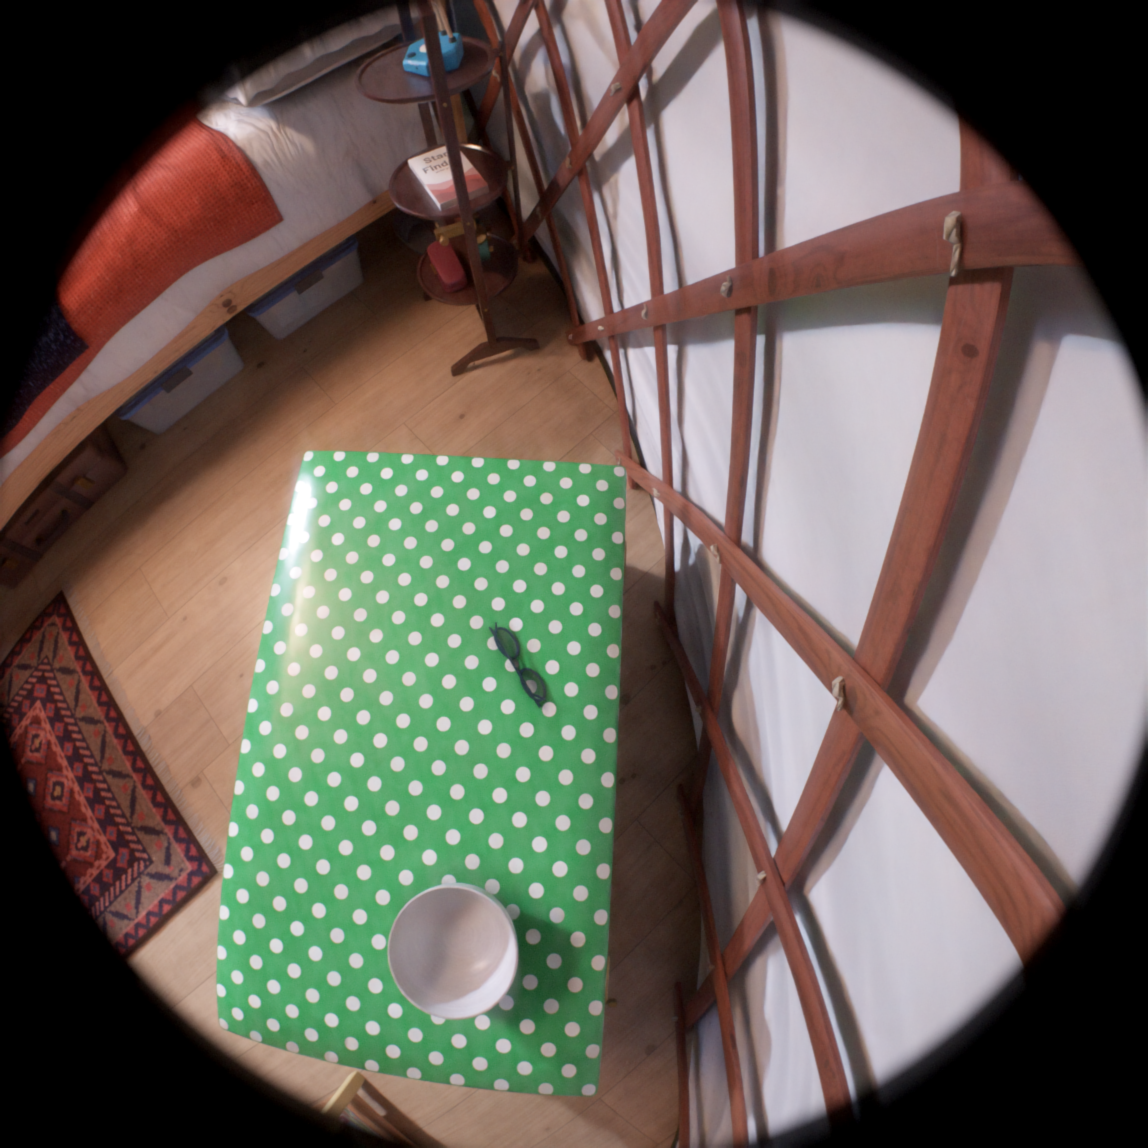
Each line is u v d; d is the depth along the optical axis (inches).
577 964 23.52
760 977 27.32
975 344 9.86
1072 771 9.59
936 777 11.54
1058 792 9.98
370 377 56.70
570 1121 36.28
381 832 25.25
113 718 45.31
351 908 24.12
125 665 47.19
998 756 11.95
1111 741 8.50
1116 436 8.15
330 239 49.33
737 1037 29.53
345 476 31.02
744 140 17.30
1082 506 9.20
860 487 17.42
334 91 38.47
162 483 53.01
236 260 42.71
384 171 46.21
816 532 21.04
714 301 22.49
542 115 42.24
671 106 24.52
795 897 23.74
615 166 34.42
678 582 44.54
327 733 26.63
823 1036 15.83
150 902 40.45
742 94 16.38
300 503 30.52
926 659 14.64
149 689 46.56
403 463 31.28
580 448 54.10
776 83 16.36
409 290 60.42
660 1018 39.03
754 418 25.39
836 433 18.47
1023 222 7.35
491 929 23.56
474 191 40.42
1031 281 9.52
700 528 30.55
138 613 48.75
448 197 40.10
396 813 25.55
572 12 29.32
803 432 21.00
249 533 51.28
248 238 41.65
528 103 43.39
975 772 12.71
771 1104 22.13
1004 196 7.56
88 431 43.75
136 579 49.80
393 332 58.53
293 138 38.45
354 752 26.38
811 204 16.65
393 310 59.51
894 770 13.31
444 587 28.97
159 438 54.70
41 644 47.33
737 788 27.52
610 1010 39.24
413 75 31.91
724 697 36.40
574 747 26.50
